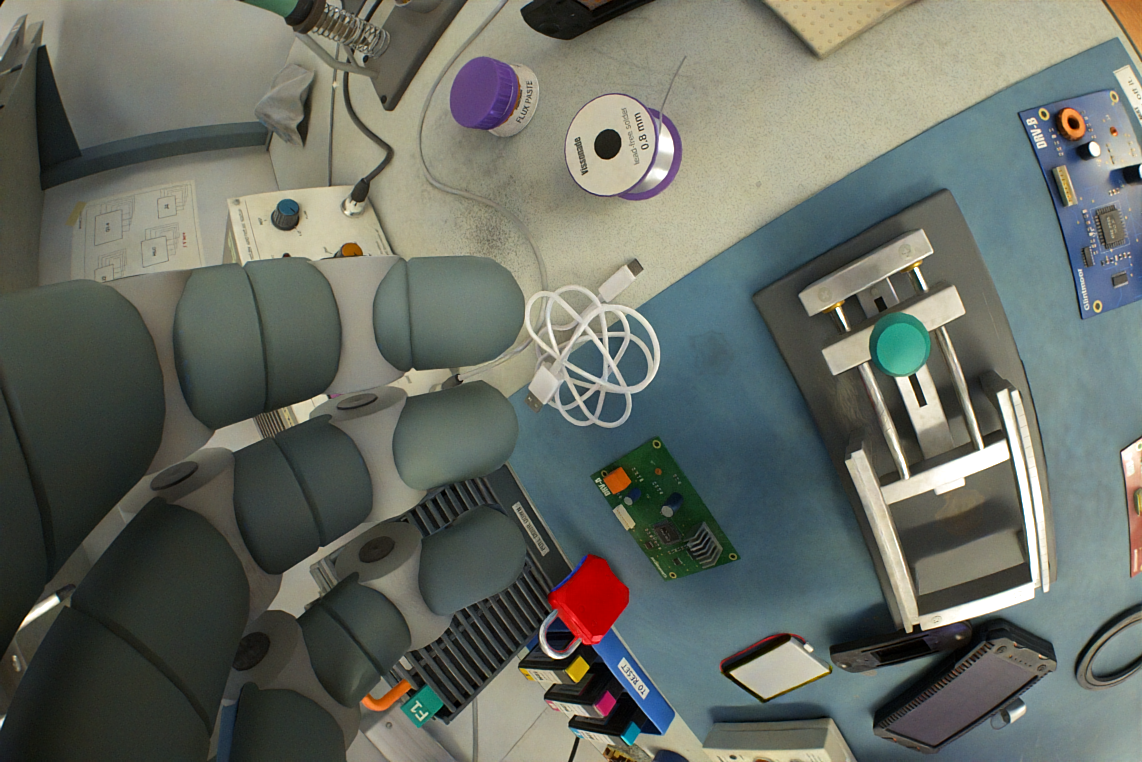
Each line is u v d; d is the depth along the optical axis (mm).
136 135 280
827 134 164
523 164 253
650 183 208
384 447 86
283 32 350
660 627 333
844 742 268
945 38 114
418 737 358
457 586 94
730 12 160
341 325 65
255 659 56
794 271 186
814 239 185
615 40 194
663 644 340
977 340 149
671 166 207
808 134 169
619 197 230
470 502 317
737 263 209
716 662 316
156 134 283
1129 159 78
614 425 265
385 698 212
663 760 402
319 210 293
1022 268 135
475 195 277
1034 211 122
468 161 274
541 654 376
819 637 257
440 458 92
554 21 180
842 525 225
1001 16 91
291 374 56
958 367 135
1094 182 97
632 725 346
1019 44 93
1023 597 130
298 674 58
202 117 366
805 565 245
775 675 280
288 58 370
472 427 94
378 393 96
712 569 284
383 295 69
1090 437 132
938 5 107
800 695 283
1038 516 121
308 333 57
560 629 363
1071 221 111
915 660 222
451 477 96
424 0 211
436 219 309
